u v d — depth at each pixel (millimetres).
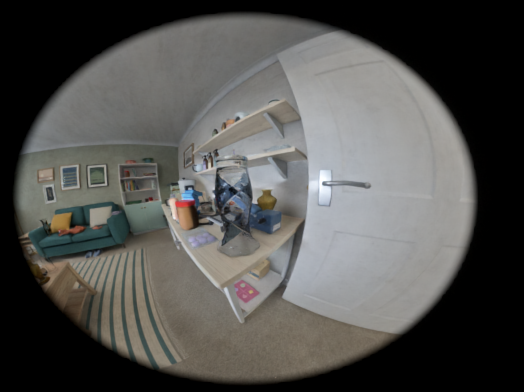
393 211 163
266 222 357
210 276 172
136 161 1521
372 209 210
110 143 1051
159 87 451
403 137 99
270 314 378
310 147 310
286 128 474
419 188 100
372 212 210
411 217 120
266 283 558
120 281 444
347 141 226
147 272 675
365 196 223
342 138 233
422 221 91
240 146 736
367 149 190
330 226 310
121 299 276
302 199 509
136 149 1461
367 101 121
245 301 412
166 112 888
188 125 1334
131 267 673
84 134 516
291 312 370
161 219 1776
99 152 949
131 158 1437
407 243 120
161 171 1924
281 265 661
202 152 929
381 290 132
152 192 1829
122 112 575
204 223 476
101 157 1004
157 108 758
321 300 315
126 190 1338
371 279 180
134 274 594
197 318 328
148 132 1247
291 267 603
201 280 709
